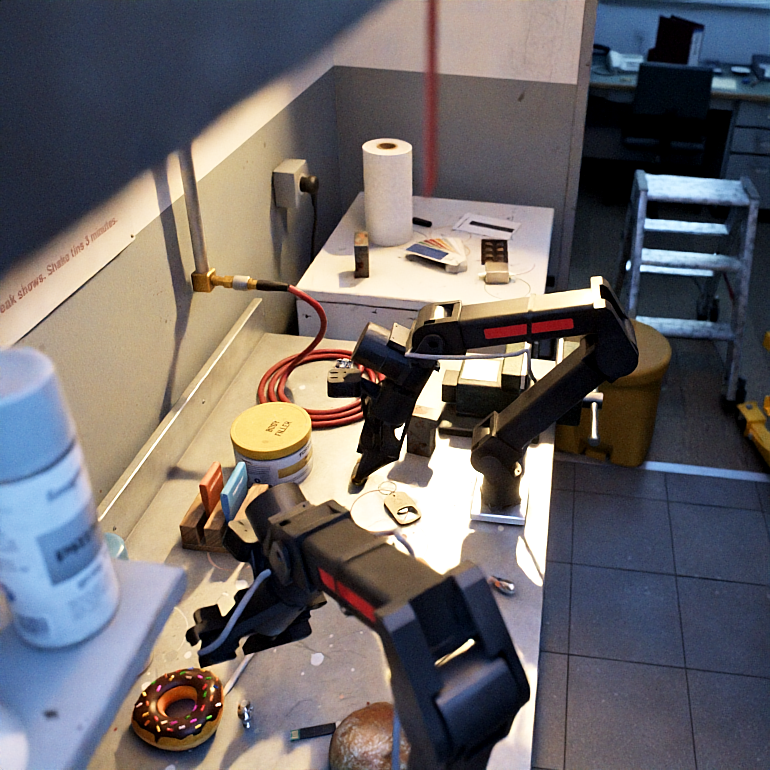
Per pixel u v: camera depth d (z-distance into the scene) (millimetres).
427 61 364
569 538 2417
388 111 2139
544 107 2093
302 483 1314
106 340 1141
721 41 4702
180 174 1313
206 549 1179
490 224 2030
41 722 490
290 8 173
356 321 1739
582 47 2000
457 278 1782
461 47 2037
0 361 471
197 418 1397
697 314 3573
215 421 1437
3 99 88
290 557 761
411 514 1268
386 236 1886
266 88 164
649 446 2806
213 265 1473
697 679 2031
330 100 2089
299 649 1050
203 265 1358
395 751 695
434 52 377
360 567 657
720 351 3360
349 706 986
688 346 3380
